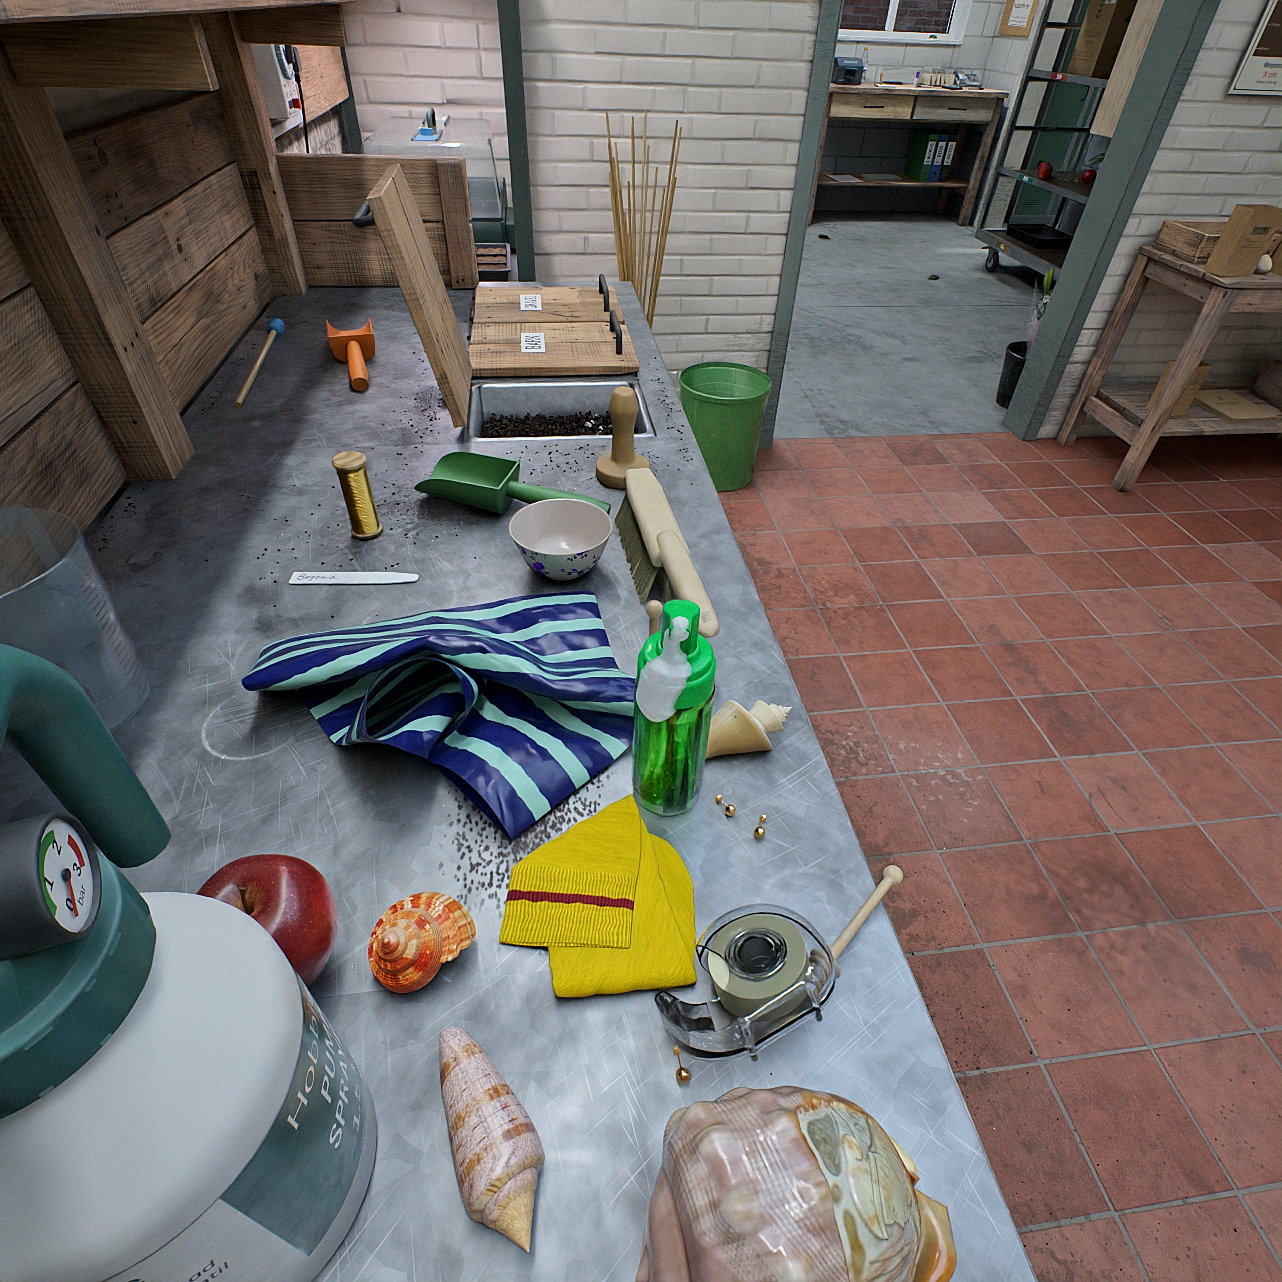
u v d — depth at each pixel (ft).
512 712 1.871
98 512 2.482
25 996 0.601
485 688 1.926
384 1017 1.318
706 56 6.714
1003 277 16.084
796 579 7.345
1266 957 4.534
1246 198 8.225
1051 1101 3.890
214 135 3.615
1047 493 8.859
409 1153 1.165
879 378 11.425
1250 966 4.488
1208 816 5.327
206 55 2.024
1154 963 4.479
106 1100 0.670
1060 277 8.995
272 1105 0.808
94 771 0.899
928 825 5.180
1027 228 16.146
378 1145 1.172
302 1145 0.888
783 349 8.621
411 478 2.770
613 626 2.159
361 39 6.316
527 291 4.359
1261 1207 3.573
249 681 1.720
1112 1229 3.485
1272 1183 3.652
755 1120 1.014
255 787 1.684
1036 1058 4.049
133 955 0.681
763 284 8.133
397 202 2.623
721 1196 0.927
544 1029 1.312
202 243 3.411
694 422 8.120
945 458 9.458
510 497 2.588
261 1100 0.787
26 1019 0.601
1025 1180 3.623
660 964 1.363
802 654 6.502
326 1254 1.039
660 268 7.322
